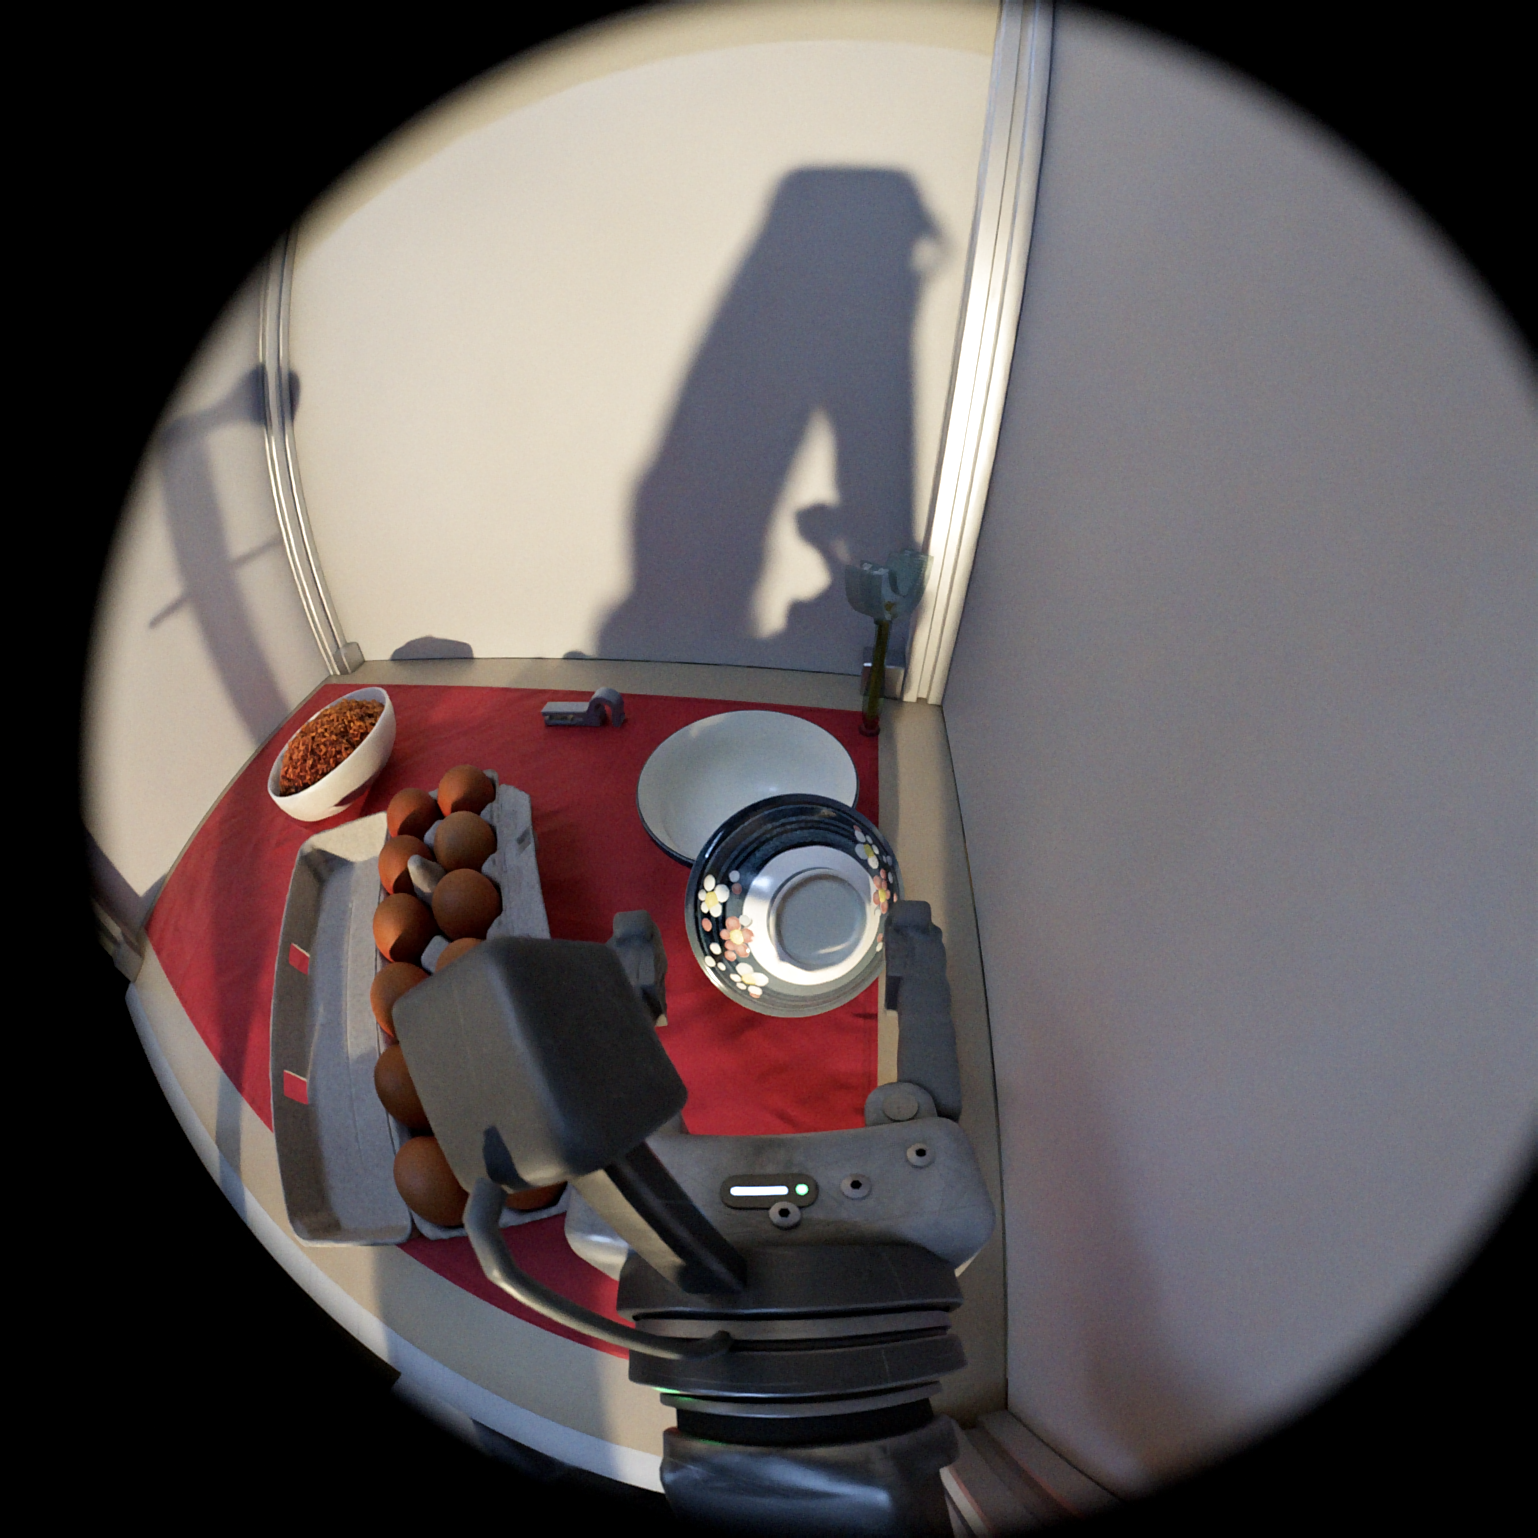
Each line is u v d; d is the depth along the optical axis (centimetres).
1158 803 12.0
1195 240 5.7
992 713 29.1
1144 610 13.0
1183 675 11.1
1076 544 17.8
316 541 29.1
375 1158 8.7
